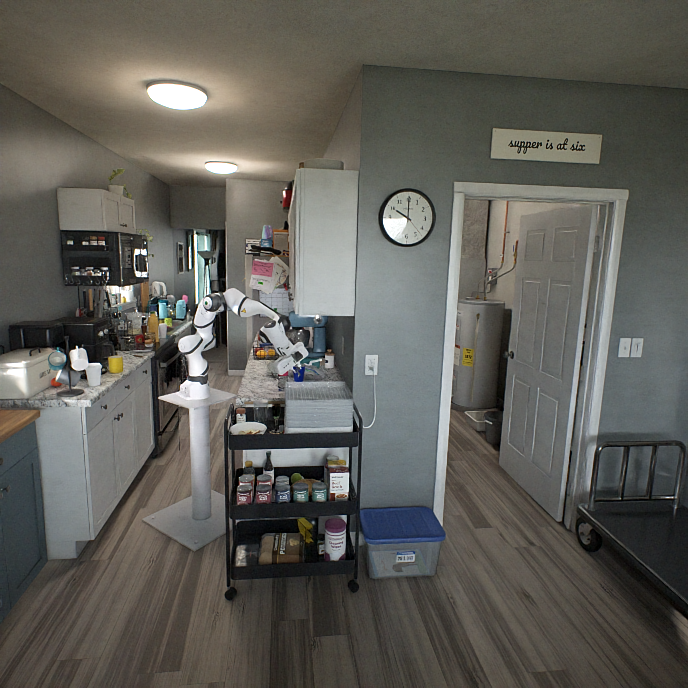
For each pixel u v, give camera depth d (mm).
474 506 3324
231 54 2310
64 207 3530
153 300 5329
